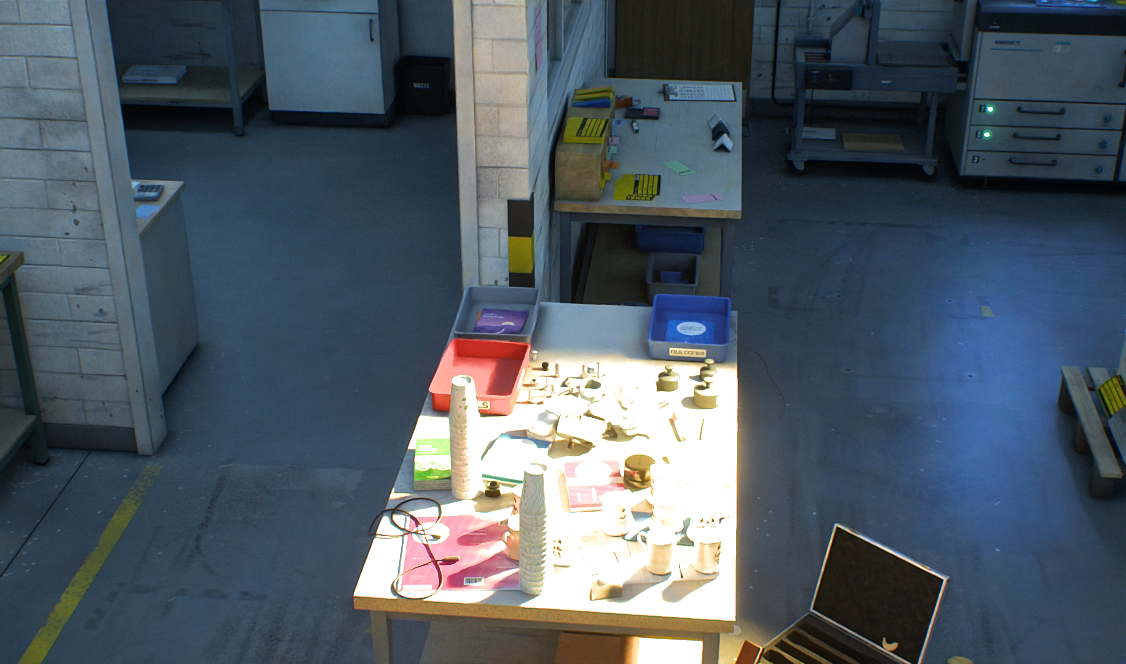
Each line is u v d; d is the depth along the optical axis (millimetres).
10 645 4749
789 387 6199
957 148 8163
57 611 4898
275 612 4896
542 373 4554
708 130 6346
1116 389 5456
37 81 5087
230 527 5317
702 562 3647
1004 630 4818
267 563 5130
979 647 4744
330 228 7627
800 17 8841
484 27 4843
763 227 7643
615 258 6792
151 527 5317
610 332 4791
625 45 8886
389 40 8880
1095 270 7196
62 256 5388
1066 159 7934
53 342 5559
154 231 5925
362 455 5735
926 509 5419
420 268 7209
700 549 3636
